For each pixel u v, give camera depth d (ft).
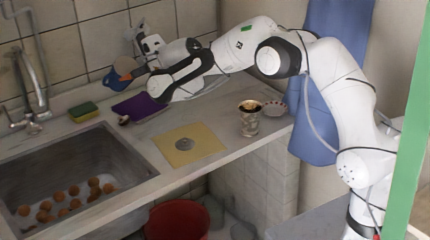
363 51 5.408
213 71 4.624
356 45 5.377
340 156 3.904
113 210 5.003
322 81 4.038
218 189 8.499
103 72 6.537
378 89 5.505
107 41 6.381
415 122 2.039
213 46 4.585
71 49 6.127
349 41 5.254
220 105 6.521
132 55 6.698
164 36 6.883
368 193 4.122
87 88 6.418
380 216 4.235
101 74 6.531
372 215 4.066
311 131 5.804
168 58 5.094
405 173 2.179
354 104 3.942
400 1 4.895
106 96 6.644
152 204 8.130
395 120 4.124
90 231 4.908
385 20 5.111
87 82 6.455
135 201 5.108
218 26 7.404
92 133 6.155
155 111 6.335
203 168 5.526
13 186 5.783
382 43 5.243
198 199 8.728
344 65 3.980
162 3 6.640
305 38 4.268
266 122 6.207
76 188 6.074
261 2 6.522
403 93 5.260
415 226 2.277
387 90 5.412
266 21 4.373
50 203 5.895
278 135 6.103
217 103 6.560
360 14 5.205
